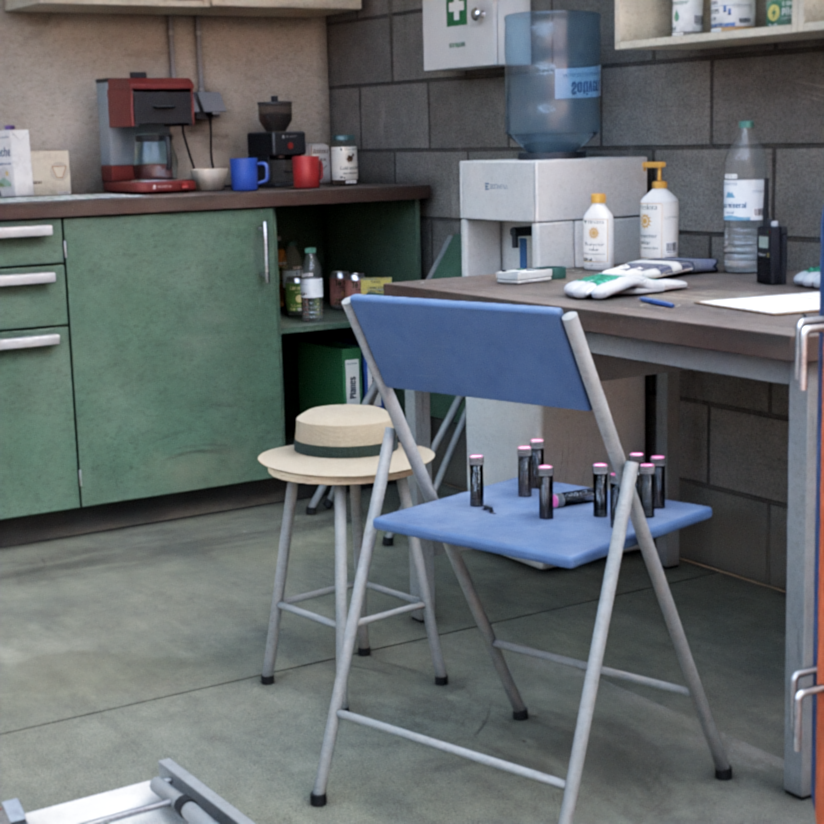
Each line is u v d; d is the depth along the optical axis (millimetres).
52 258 4036
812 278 2964
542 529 2370
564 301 2864
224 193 4317
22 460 4066
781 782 2540
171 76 4780
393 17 4702
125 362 4181
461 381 2343
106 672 3148
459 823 2419
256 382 4396
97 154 4703
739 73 3508
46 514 4192
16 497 4071
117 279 4138
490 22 4079
